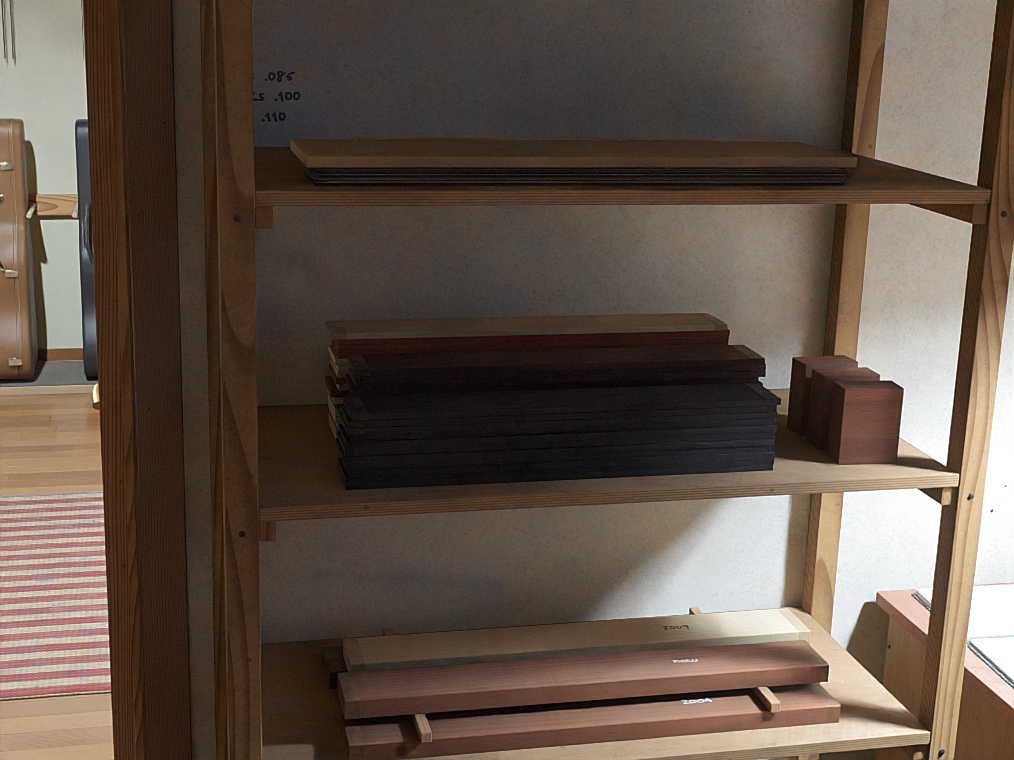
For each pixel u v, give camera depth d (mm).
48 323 6840
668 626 2043
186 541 2045
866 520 2279
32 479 5401
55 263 6779
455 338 1875
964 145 2156
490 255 2038
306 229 1973
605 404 1737
